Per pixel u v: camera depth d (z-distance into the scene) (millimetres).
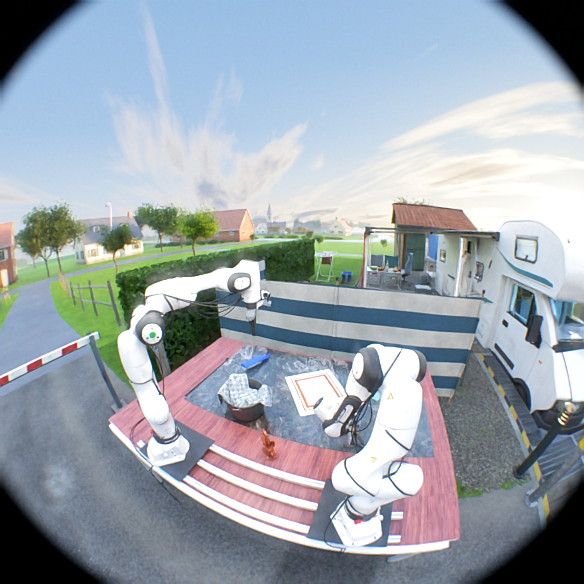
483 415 1425
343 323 2048
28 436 616
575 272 815
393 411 388
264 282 2291
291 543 683
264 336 2457
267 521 456
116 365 2463
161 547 453
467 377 2113
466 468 942
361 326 1989
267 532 417
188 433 844
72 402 1470
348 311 2001
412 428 365
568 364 795
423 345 1765
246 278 872
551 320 1197
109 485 774
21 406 871
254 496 579
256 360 1529
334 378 1382
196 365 1507
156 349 1784
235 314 2544
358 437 825
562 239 943
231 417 1033
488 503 502
